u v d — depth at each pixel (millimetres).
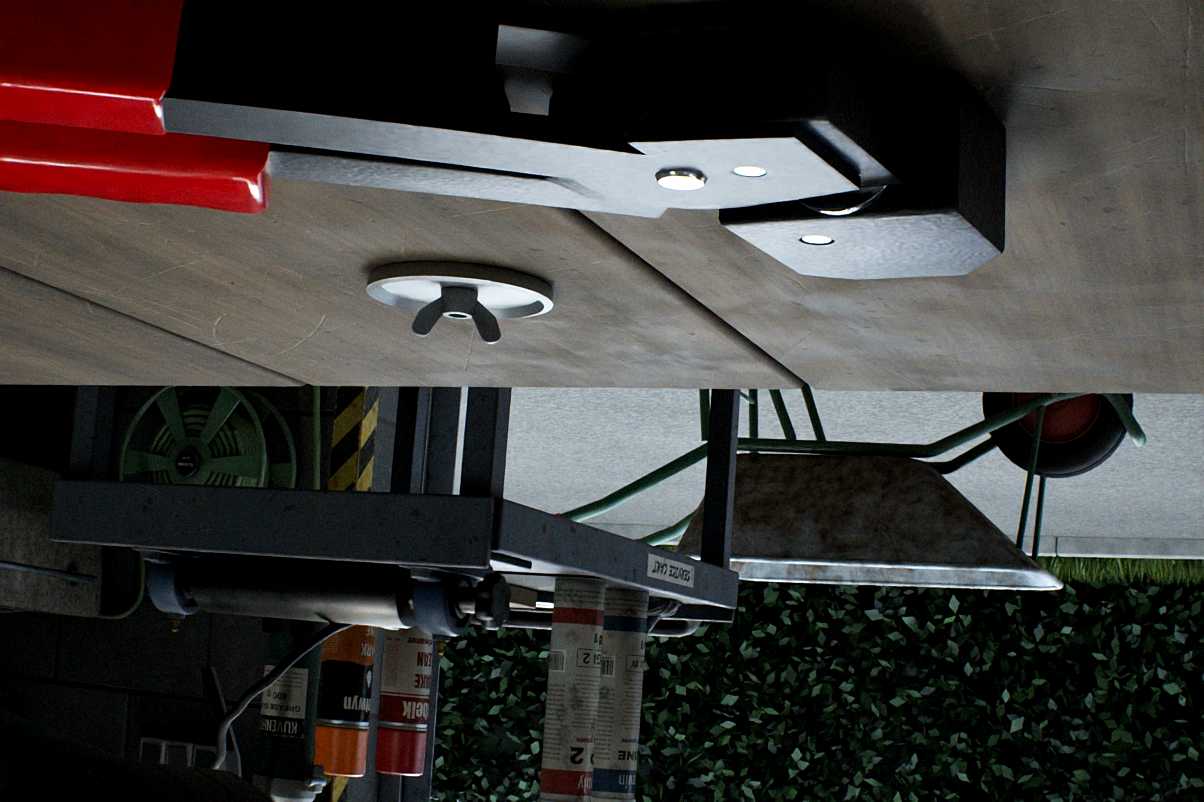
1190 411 5162
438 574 1620
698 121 313
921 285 512
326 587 1671
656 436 6438
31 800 103
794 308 555
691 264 509
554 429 6449
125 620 3689
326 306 603
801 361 639
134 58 300
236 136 324
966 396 5198
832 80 304
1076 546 8889
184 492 1650
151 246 531
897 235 351
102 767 101
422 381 740
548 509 9281
